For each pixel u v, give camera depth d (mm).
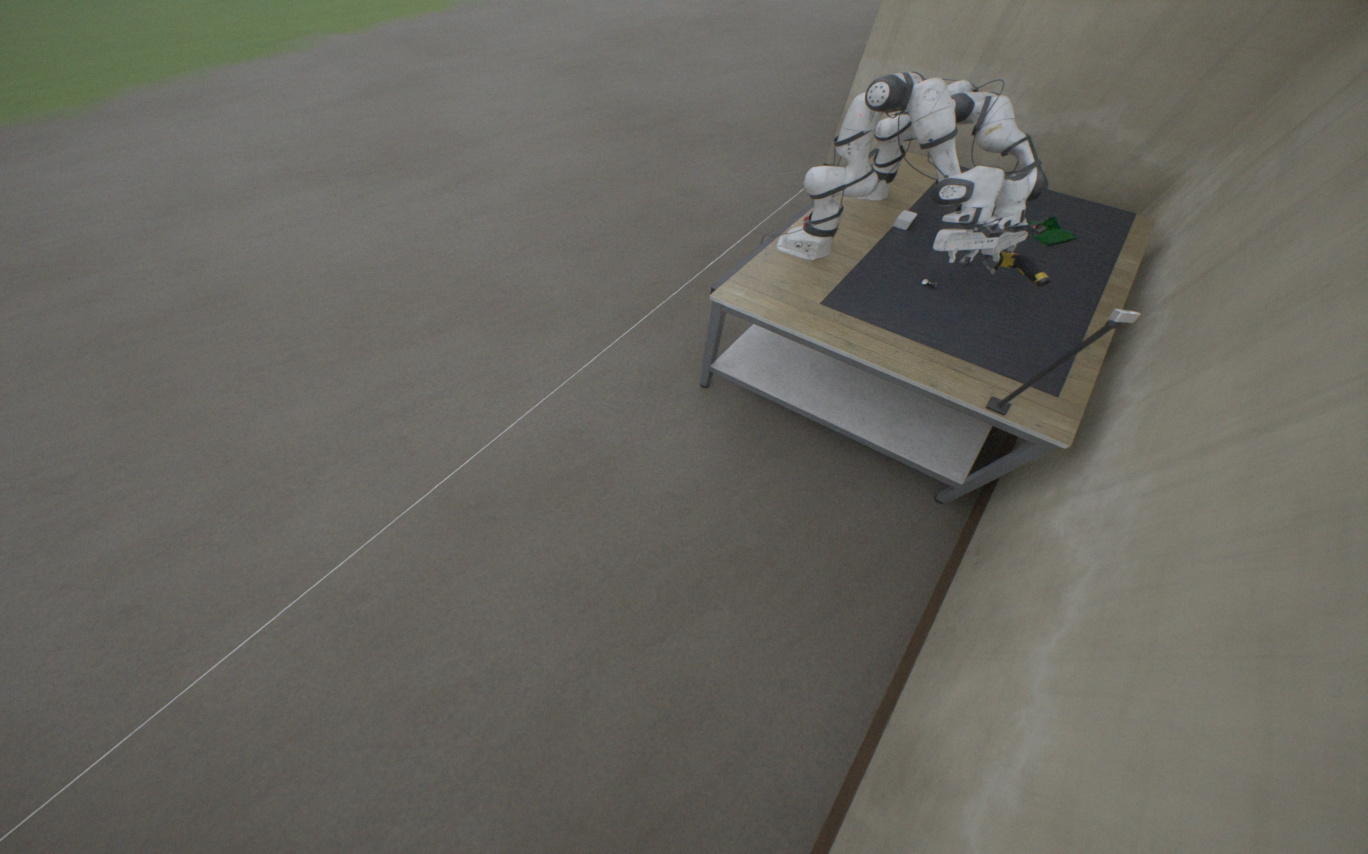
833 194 1717
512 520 2007
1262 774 622
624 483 2114
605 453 2205
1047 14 2405
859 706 1624
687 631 1759
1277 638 711
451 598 1819
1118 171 2722
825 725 1591
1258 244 1471
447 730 1573
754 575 1882
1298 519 801
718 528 1995
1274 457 921
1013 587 1402
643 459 2188
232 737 1556
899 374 1597
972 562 1737
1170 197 2519
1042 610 1220
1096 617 1047
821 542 1964
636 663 1695
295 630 1748
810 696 1640
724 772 1515
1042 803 867
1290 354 1059
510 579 1863
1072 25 2387
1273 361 1090
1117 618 995
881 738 1487
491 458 2183
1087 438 1601
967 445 1982
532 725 1583
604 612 1795
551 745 1552
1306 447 876
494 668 1681
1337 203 1266
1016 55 2582
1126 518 1173
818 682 1665
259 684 1645
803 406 2093
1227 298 1423
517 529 1984
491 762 1524
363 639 1732
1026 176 1523
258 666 1678
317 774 1502
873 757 1456
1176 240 2061
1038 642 1155
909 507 2060
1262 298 1278
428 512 2025
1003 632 1302
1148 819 702
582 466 2163
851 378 2190
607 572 1883
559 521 2007
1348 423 836
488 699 1626
